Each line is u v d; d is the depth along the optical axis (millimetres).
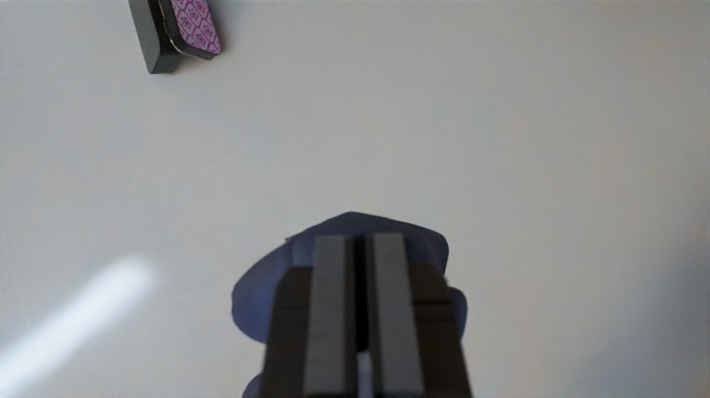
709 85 570
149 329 551
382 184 566
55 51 603
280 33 597
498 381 532
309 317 94
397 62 586
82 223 571
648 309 537
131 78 595
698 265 542
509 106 574
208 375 542
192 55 562
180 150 580
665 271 542
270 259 146
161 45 540
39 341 554
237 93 587
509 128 571
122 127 586
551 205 557
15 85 598
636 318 536
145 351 548
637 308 538
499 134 570
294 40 595
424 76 583
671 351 530
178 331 550
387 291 92
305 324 93
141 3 561
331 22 596
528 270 547
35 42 605
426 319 92
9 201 578
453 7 594
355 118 578
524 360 534
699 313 535
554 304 541
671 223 549
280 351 88
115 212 572
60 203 575
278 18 599
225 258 560
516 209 557
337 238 105
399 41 590
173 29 542
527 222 555
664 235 548
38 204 576
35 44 605
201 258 561
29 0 614
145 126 585
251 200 569
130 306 556
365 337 103
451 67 583
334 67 588
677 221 550
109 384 544
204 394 540
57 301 559
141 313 554
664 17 584
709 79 571
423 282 100
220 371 543
